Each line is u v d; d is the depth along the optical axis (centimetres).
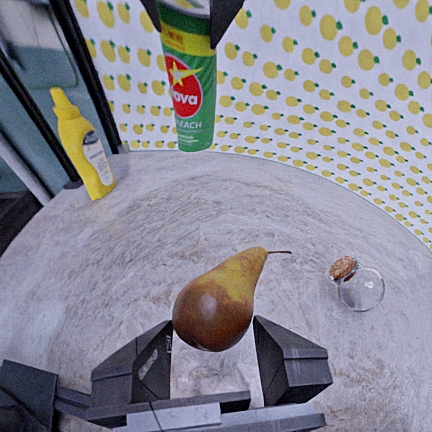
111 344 17.2
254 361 25.4
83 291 13.4
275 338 10.4
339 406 30.5
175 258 20.4
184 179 17.8
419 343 40.7
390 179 27.8
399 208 38.7
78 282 12.4
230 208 23.4
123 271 16.8
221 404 7.6
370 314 34.4
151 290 19.3
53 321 10.7
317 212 31.1
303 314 28.6
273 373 11.1
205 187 20.5
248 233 25.0
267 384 12.9
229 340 14.0
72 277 11.4
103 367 5.7
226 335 13.3
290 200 28.5
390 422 35.2
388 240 40.4
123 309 17.6
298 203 29.2
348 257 23.8
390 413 35.3
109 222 12.5
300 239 29.0
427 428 40.6
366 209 38.7
